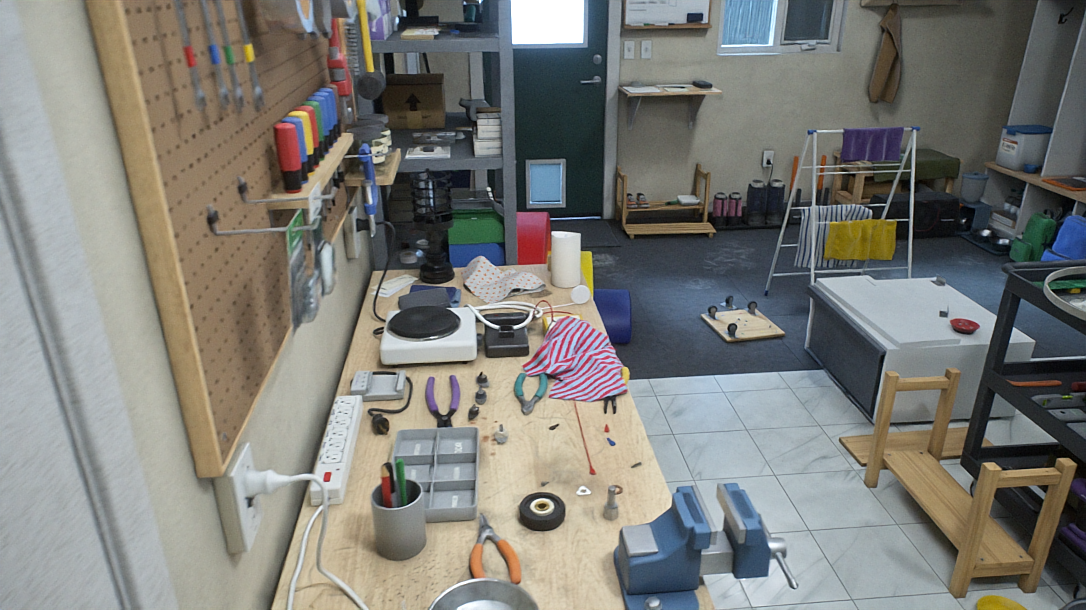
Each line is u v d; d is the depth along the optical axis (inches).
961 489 100.41
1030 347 119.65
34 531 21.58
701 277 182.82
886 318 124.79
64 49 24.22
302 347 54.16
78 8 25.23
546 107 211.53
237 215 37.35
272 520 44.78
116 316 26.72
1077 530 89.15
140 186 28.06
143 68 27.45
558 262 82.09
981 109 224.61
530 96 209.89
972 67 219.30
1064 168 195.42
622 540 42.53
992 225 210.18
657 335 154.04
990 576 93.18
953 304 132.36
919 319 124.38
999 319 96.85
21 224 21.25
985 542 91.26
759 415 126.39
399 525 43.90
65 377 23.19
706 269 187.66
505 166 86.52
